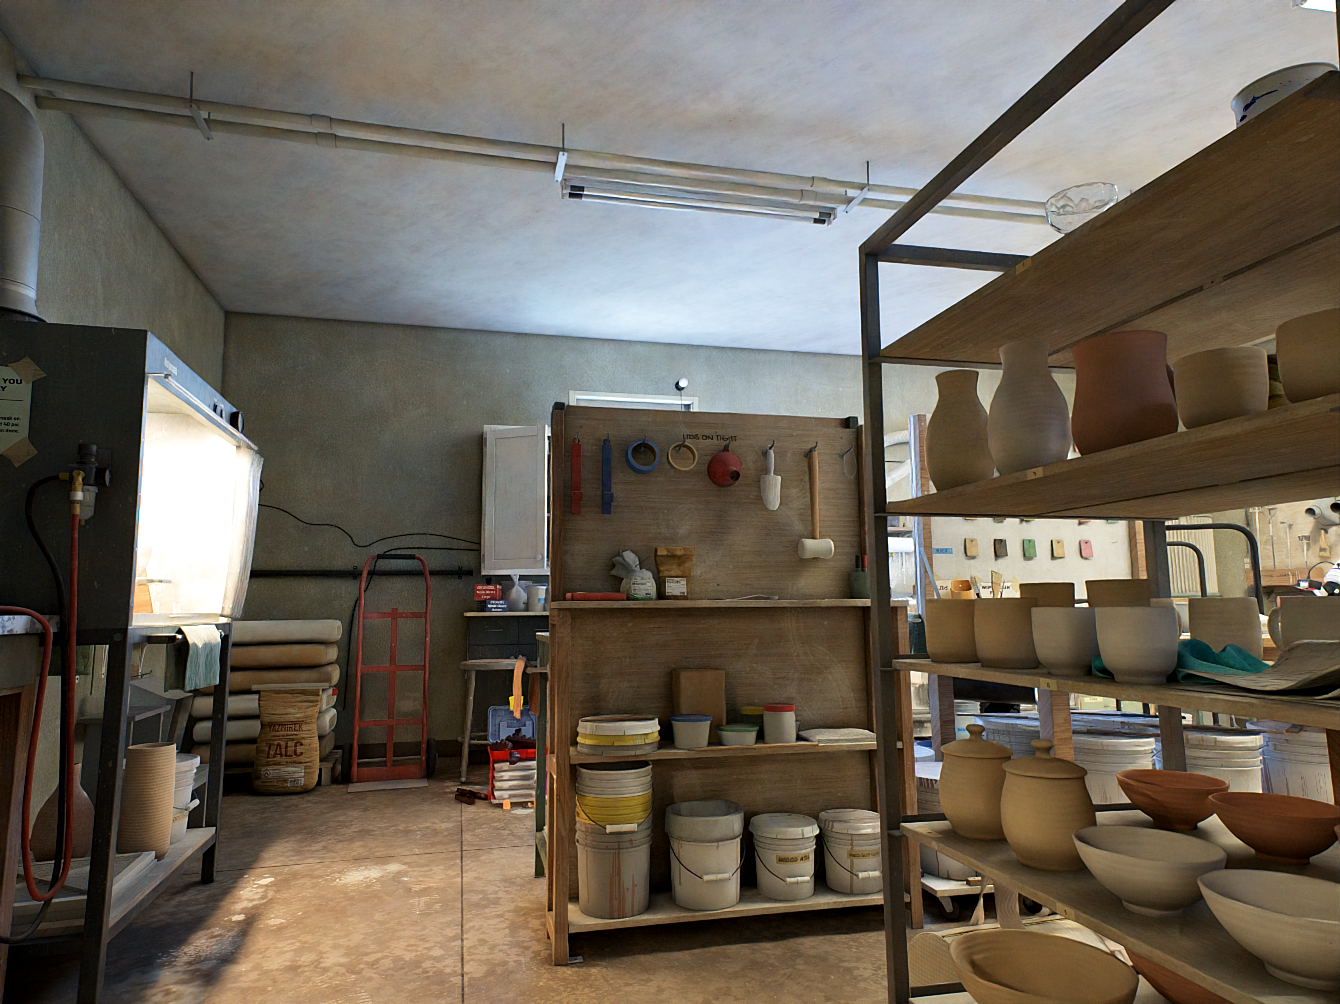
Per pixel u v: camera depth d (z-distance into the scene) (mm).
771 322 5431
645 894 2249
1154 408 977
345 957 2212
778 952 2206
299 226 4062
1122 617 929
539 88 3003
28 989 2090
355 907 2578
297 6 2615
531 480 5020
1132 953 1257
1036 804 1094
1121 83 3031
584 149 3392
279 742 4196
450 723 5212
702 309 5185
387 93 3034
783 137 3320
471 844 3238
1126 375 991
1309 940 745
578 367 5660
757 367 5959
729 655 2547
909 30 2731
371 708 5119
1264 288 1135
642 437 2563
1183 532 6139
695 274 4646
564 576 2460
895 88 3026
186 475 2994
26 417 2051
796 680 2587
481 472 5431
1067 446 1160
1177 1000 1212
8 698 1920
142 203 3850
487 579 5017
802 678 2592
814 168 3553
